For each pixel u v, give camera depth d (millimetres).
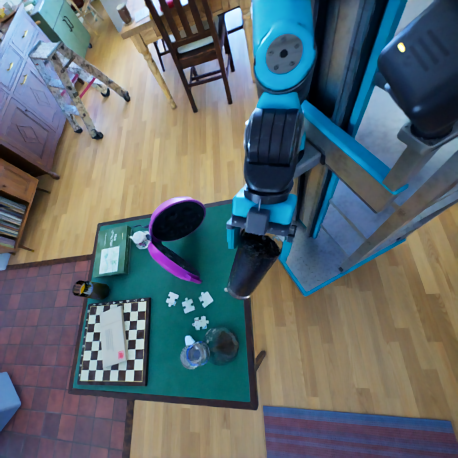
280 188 307
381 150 649
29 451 1635
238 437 1278
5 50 2229
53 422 1652
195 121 2244
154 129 2398
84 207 2330
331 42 491
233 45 2456
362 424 1134
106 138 2609
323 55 534
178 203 779
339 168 619
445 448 1022
